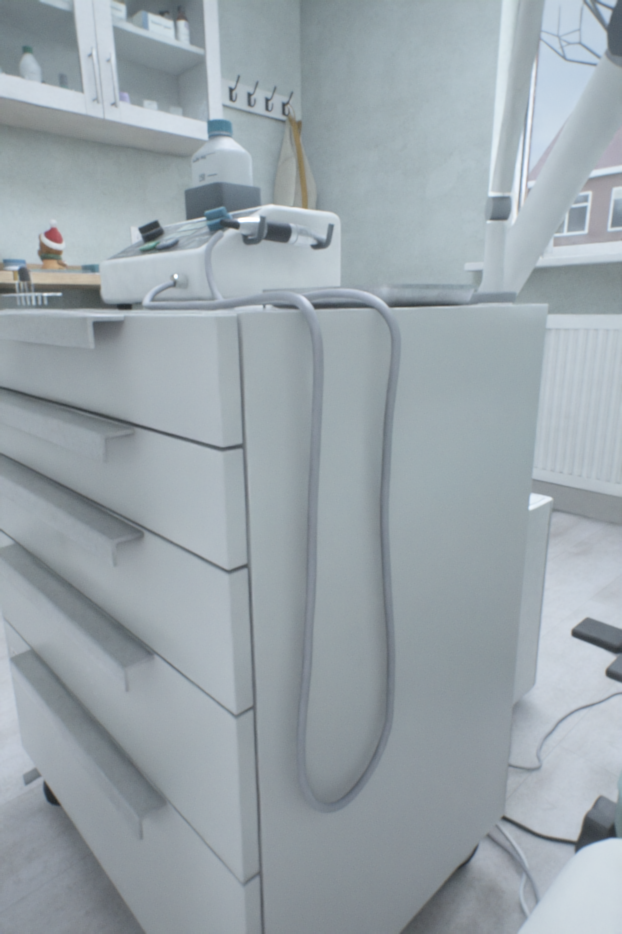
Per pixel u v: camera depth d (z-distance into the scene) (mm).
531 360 669
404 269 2711
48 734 860
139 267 794
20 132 2169
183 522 458
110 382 505
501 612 733
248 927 511
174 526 470
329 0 2744
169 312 454
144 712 585
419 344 524
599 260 2018
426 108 2488
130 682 597
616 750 1110
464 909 827
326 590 499
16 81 1872
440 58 2405
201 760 512
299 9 2878
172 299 753
